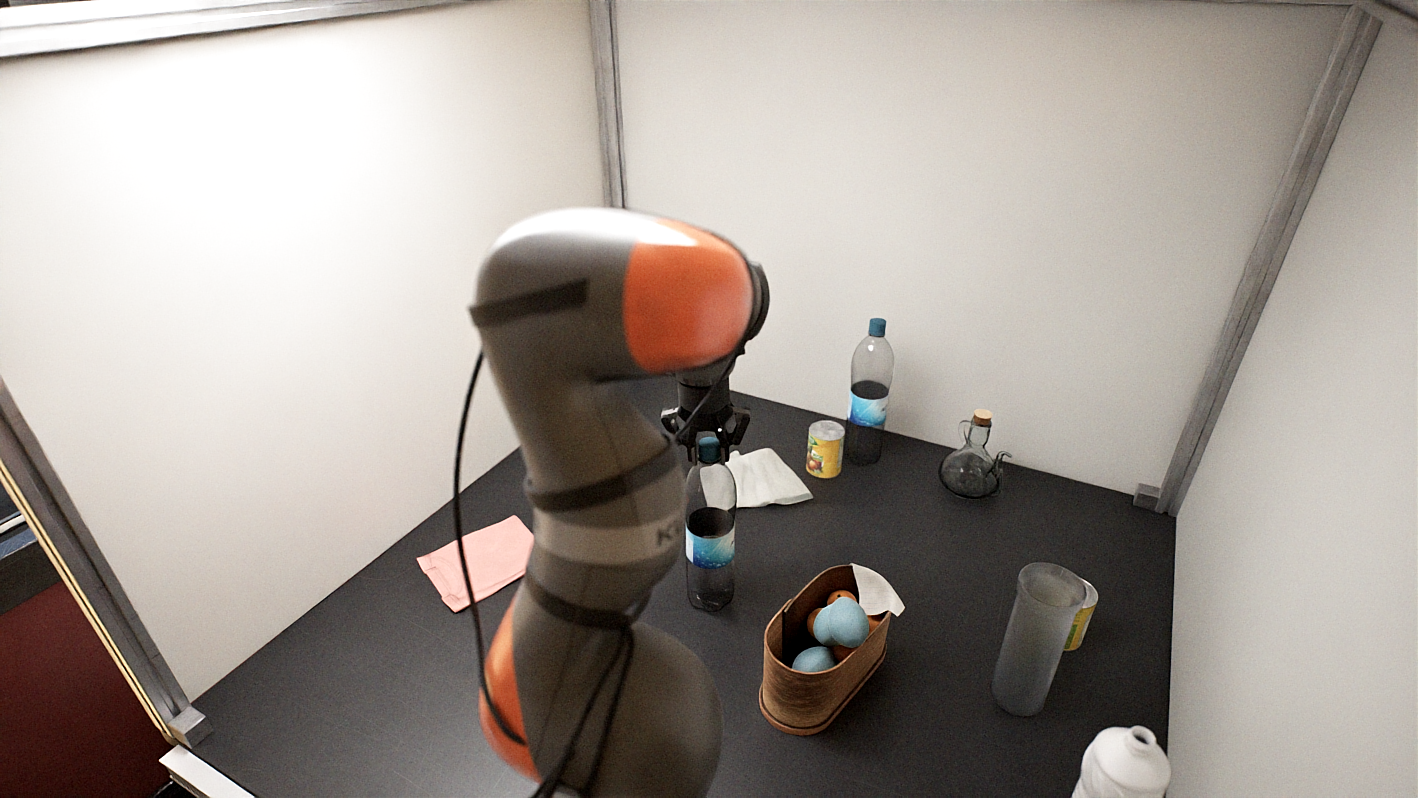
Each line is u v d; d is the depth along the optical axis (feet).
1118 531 5.011
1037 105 4.463
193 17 3.111
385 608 4.518
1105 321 4.860
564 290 1.879
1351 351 2.739
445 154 4.559
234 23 3.226
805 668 3.893
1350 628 2.138
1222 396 4.623
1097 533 4.997
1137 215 4.491
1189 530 4.602
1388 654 1.895
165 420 3.511
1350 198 3.264
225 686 4.066
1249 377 4.175
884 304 5.522
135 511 3.495
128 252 3.207
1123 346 4.881
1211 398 4.685
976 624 4.366
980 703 3.927
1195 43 3.988
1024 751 3.698
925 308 5.388
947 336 5.411
